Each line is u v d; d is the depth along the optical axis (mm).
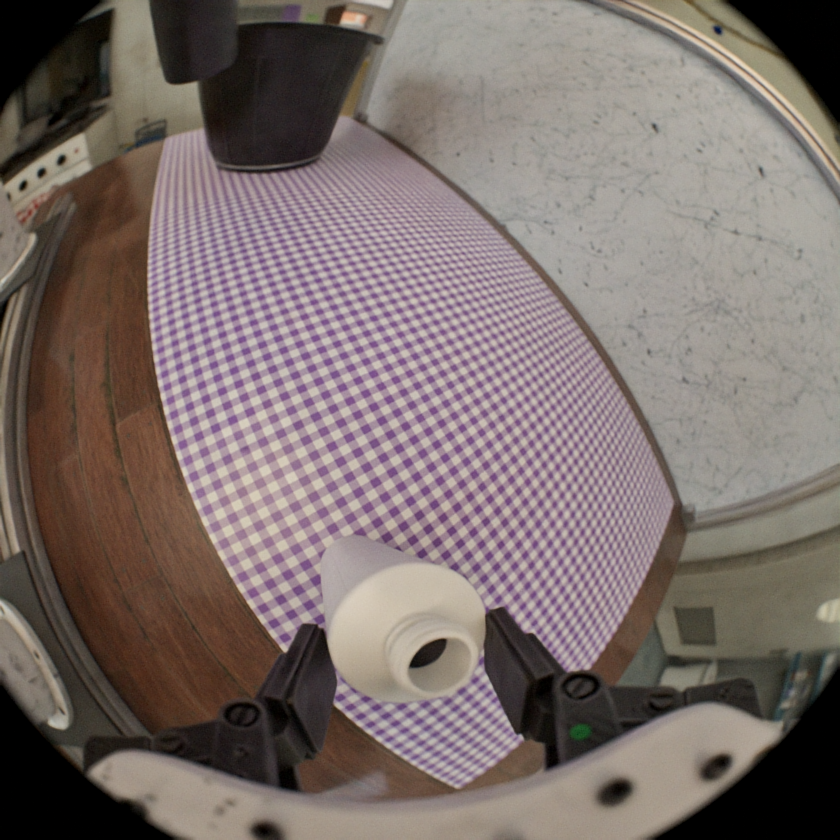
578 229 379
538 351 355
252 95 195
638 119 189
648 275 318
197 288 230
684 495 366
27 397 104
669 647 932
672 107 134
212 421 193
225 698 99
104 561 108
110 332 176
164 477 161
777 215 95
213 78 148
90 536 109
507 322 356
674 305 301
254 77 168
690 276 260
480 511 239
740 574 551
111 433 150
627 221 304
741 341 221
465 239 413
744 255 171
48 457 106
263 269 265
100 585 96
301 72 190
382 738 119
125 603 102
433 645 88
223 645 124
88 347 159
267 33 106
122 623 91
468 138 433
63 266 158
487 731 138
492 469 260
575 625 214
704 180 169
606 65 156
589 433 330
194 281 231
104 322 175
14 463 69
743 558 585
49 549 76
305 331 253
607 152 263
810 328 106
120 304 189
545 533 250
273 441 206
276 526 181
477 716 147
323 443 219
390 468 229
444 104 414
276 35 115
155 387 182
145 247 222
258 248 275
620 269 353
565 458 298
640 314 356
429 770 104
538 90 269
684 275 268
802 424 140
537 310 396
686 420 339
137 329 190
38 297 124
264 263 269
